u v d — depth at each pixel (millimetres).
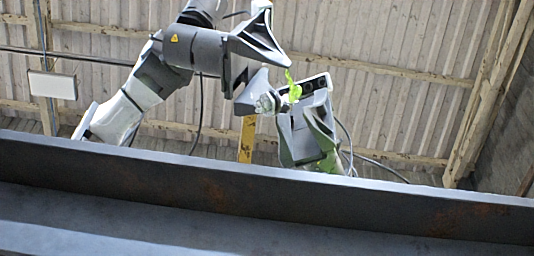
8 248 315
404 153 6443
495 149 5956
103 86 6028
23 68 5866
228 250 345
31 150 341
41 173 353
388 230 379
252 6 712
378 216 370
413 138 6334
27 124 6117
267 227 367
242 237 356
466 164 6018
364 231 378
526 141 5285
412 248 371
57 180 357
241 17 5586
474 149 6410
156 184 356
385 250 366
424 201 361
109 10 5548
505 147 5731
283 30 5679
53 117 5684
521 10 4866
